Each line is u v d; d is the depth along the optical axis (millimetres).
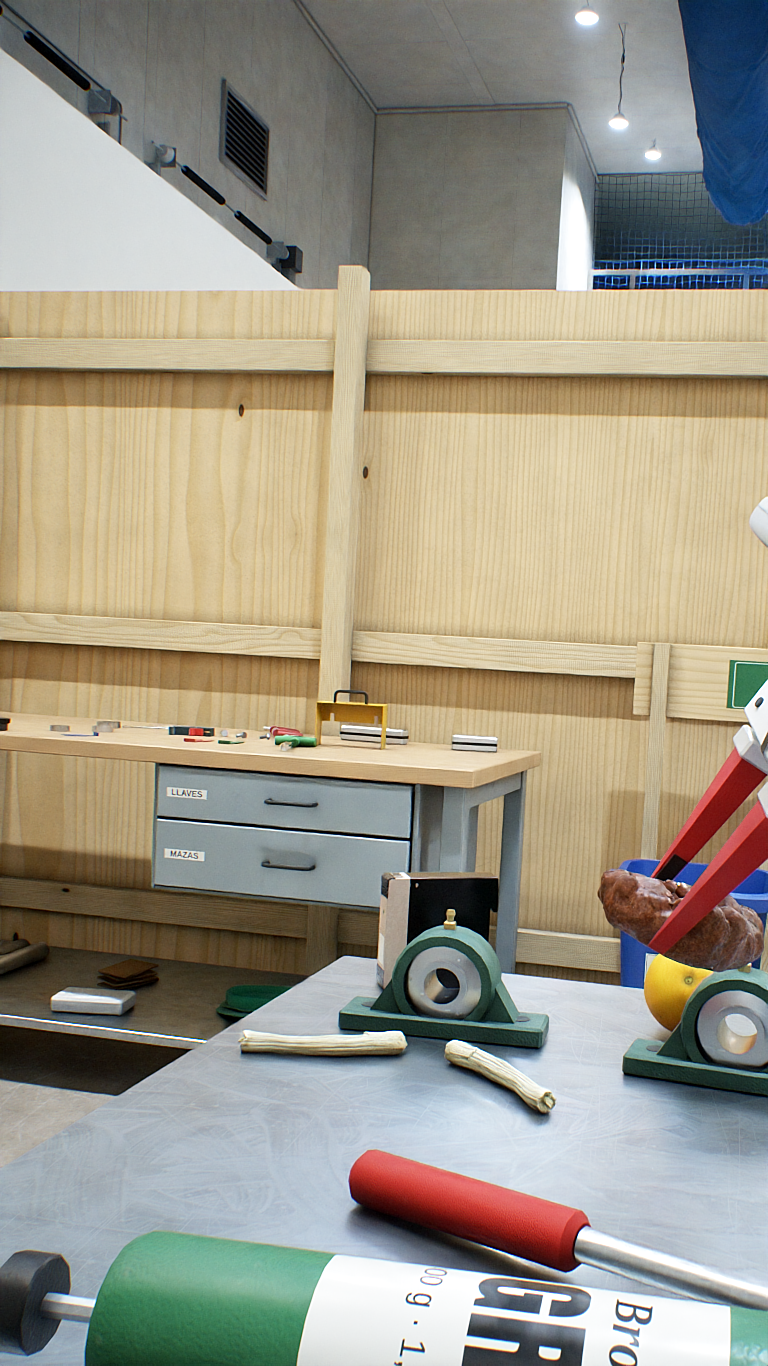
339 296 3382
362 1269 385
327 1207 546
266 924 3602
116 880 3745
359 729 3268
